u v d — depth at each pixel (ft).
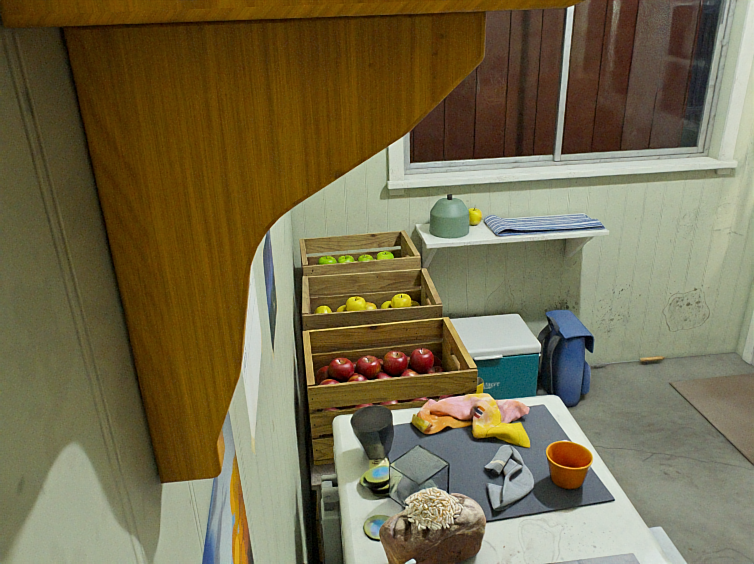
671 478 7.891
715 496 7.587
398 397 5.378
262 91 0.699
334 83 0.705
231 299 0.794
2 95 0.519
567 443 3.923
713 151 9.239
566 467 3.710
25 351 0.524
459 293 9.540
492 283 9.538
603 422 8.964
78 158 0.682
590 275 9.682
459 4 0.551
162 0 0.521
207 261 0.771
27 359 0.527
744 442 8.425
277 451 3.137
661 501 7.540
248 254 0.773
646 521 7.263
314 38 0.684
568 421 4.463
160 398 0.839
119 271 0.763
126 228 0.743
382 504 3.783
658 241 9.585
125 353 0.795
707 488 7.713
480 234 8.530
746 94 8.817
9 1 0.508
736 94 8.746
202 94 0.693
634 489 7.736
